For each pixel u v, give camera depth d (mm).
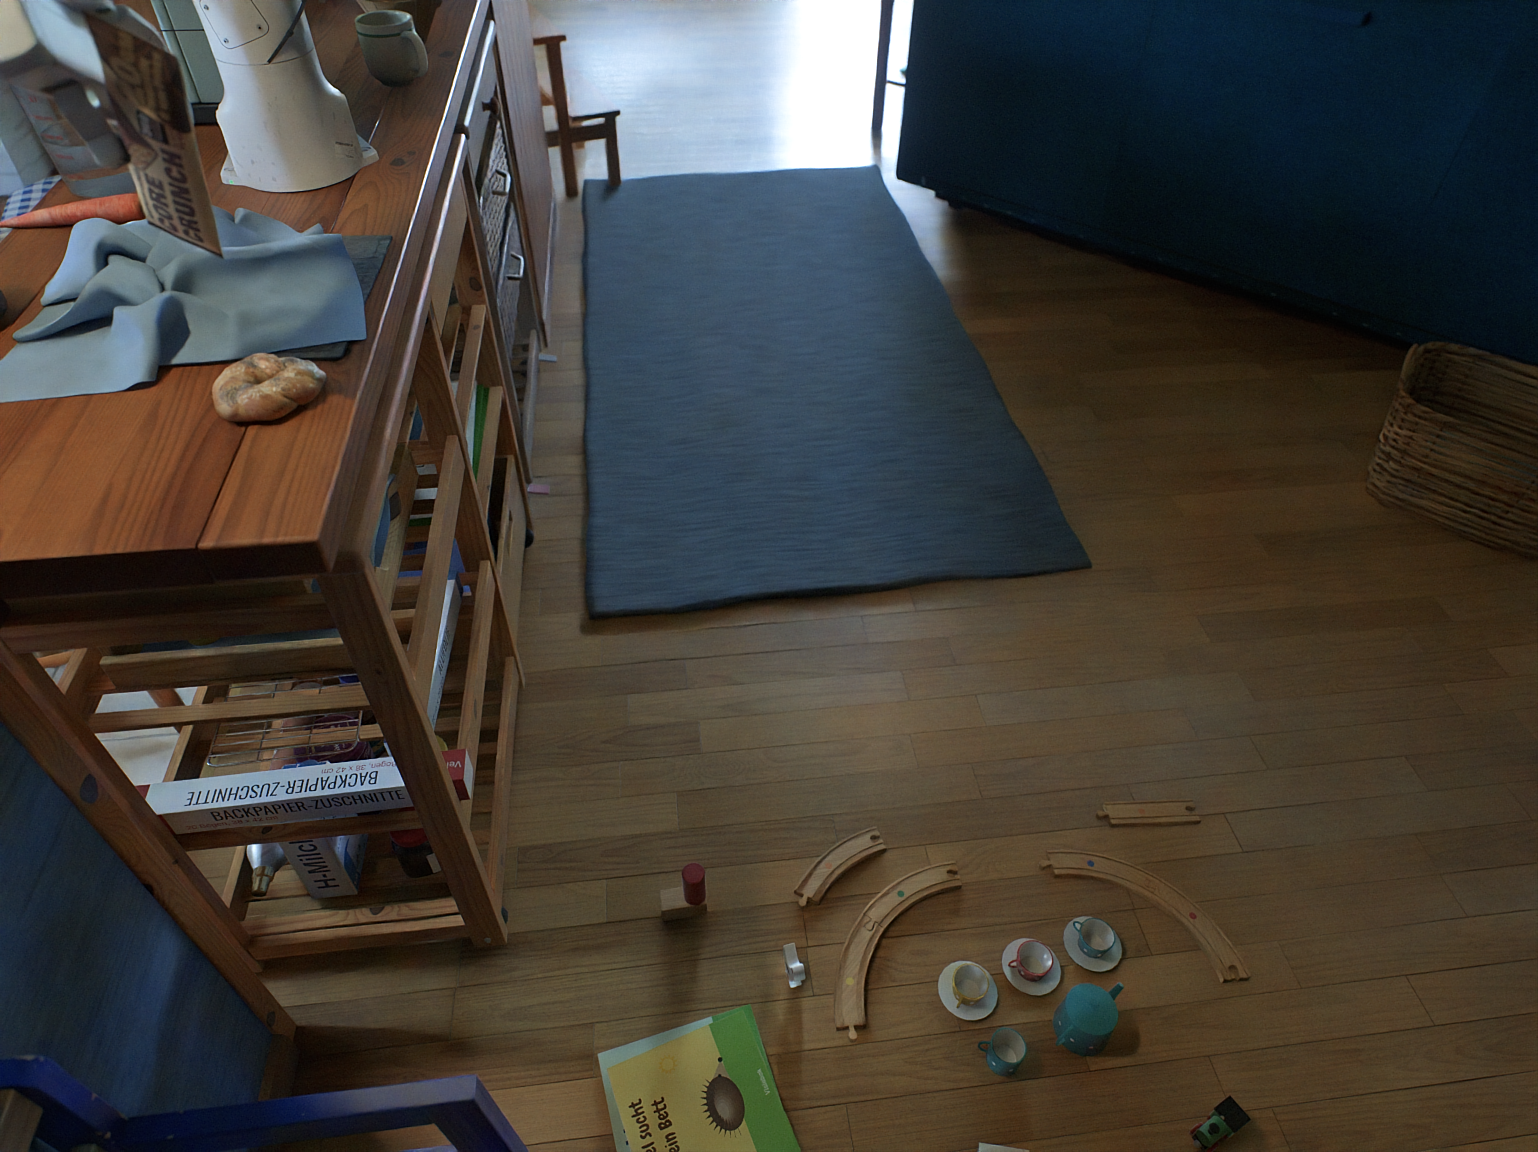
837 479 2163
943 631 1852
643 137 3560
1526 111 2002
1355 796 1606
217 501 792
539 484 2145
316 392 885
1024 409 2375
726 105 3802
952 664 1795
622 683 1751
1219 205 2464
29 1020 807
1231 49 2263
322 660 1055
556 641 1820
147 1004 979
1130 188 2576
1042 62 2540
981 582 1948
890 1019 1340
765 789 1598
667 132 3597
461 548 1486
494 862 1391
